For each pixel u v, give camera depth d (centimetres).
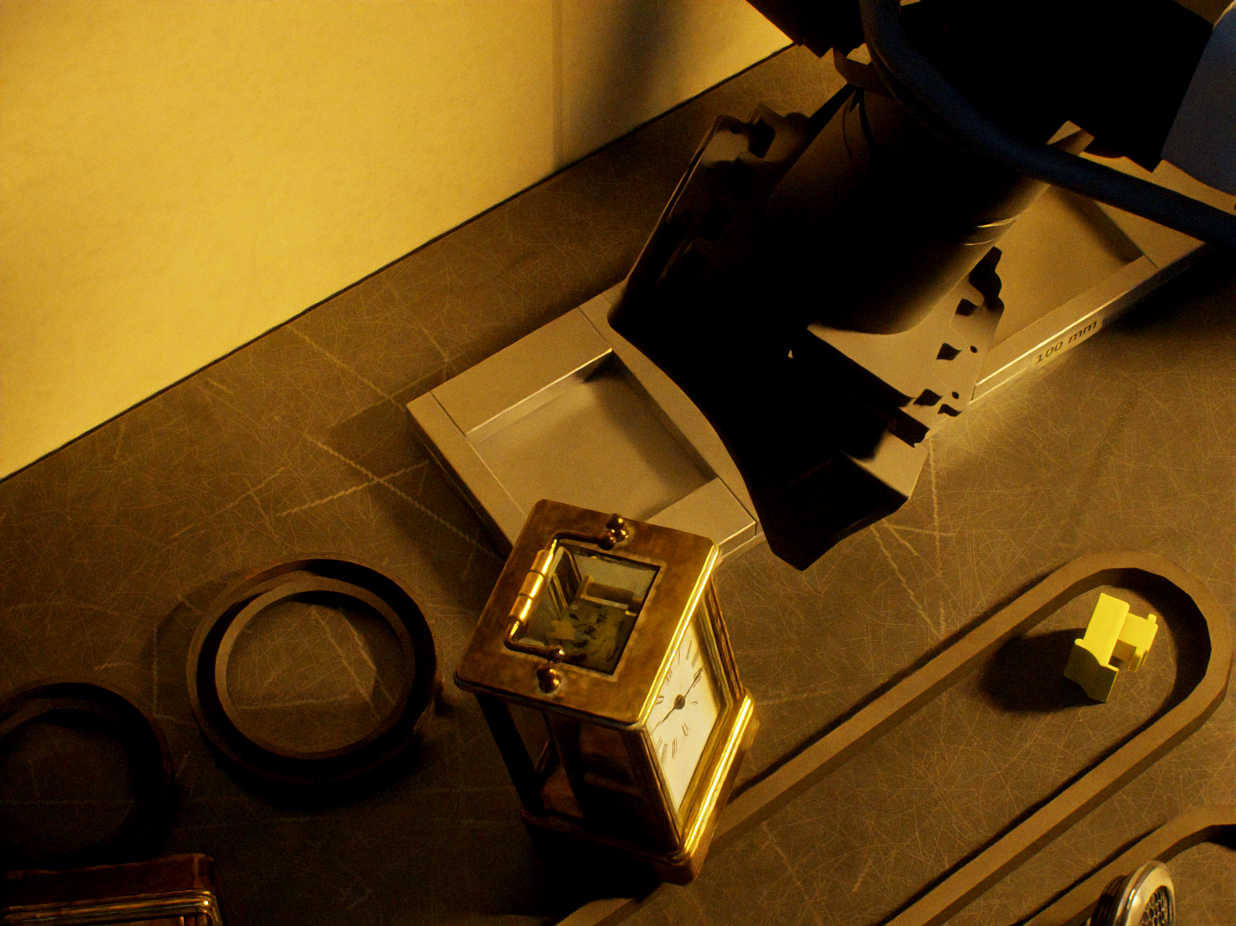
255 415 108.3
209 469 106.9
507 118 110.5
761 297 72.5
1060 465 107.6
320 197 106.5
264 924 96.6
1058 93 61.5
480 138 110.3
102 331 104.0
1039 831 98.1
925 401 73.9
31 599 103.6
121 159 96.9
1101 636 100.3
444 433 105.6
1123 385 109.7
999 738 101.1
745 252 73.1
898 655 102.9
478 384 106.8
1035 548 105.6
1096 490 107.0
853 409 75.2
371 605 102.9
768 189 74.8
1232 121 59.5
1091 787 99.0
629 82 114.2
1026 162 62.6
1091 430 108.5
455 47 104.5
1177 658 103.0
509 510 103.8
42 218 96.6
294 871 97.8
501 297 111.5
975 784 100.1
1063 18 59.5
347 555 103.6
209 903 89.7
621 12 109.9
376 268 112.8
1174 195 62.4
